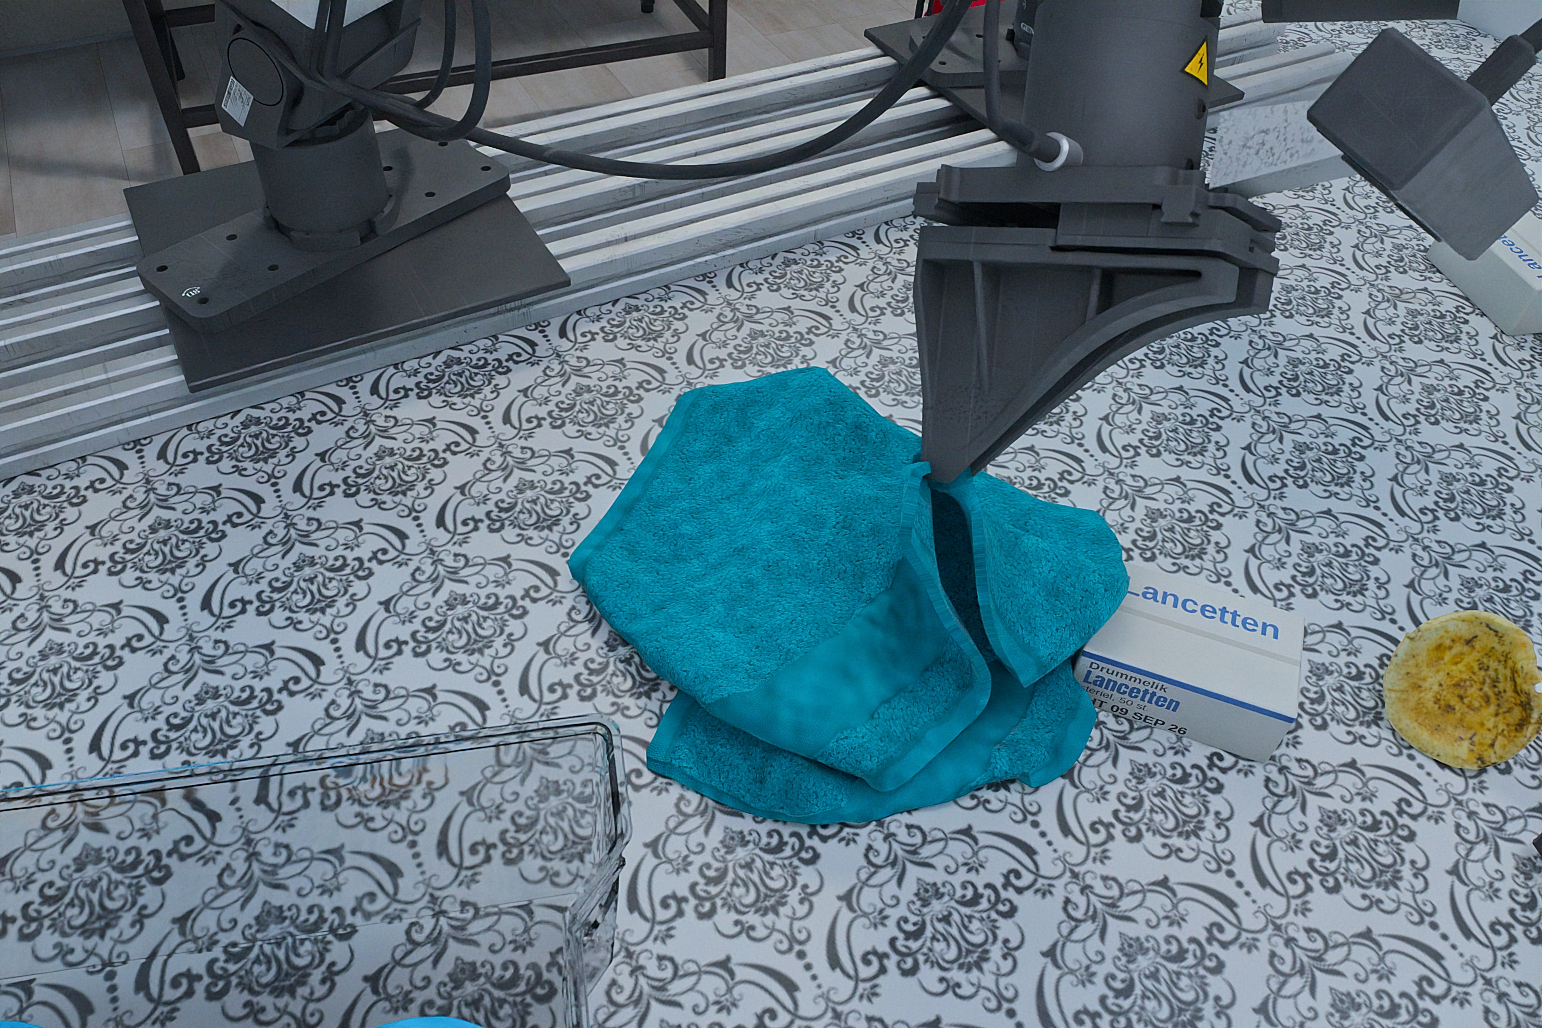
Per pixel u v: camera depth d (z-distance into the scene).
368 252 0.613
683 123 0.764
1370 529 0.560
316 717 0.459
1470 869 0.436
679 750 0.447
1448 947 0.414
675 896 0.415
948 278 0.388
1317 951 0.411
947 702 0.451
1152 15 0.332
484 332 0.626
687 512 0.541
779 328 0.649
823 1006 0.390
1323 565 0.542
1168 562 0.539
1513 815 0.453
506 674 0.478
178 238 0.621
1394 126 0.258
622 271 0.654
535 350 0.625
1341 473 0.587
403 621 0.494
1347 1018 0.395
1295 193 0.781
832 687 0.425
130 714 0.456
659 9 2.644
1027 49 0.793
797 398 0.565
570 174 0.695
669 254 0.656
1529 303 0.659
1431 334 0.675
